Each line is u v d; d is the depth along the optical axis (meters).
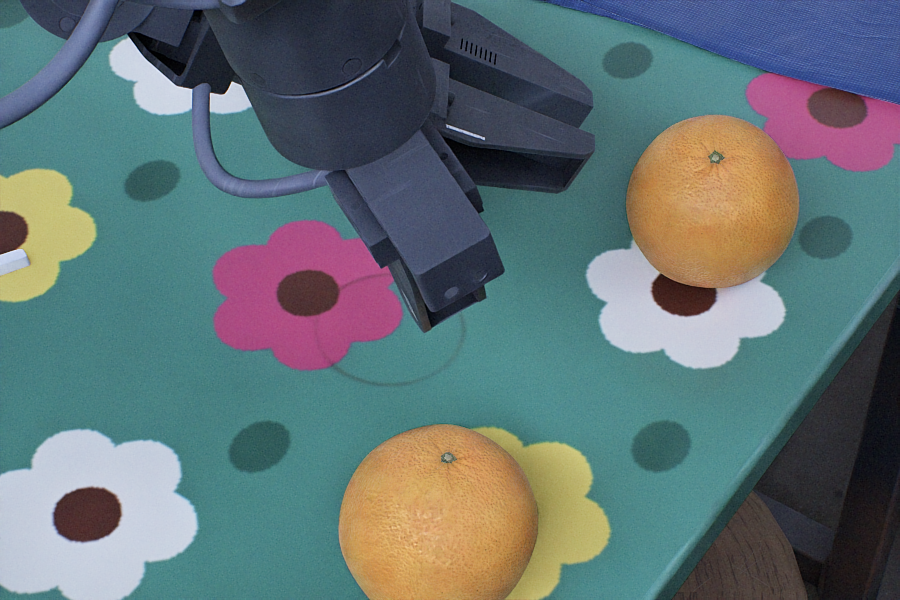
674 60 1.066
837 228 0.989
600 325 0.945
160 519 0.869
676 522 0.873
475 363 0.929
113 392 0.913
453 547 0.787
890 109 1.045
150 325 0.940
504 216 0.990
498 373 0.925
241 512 0.872
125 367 0.923
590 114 1.038
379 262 0.661
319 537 0.864
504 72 0.902
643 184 0.927
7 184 0.997
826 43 1.072
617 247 0.978
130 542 0.861
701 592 1.200
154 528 0.865
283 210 0.989
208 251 0.971
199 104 0.840
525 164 0.904
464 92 0.880
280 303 0.950
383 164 0.656
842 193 1.004
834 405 1.893
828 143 1.027
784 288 0.962
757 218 0.911
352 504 0.806
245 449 0.894
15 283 0.955
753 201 0.909
